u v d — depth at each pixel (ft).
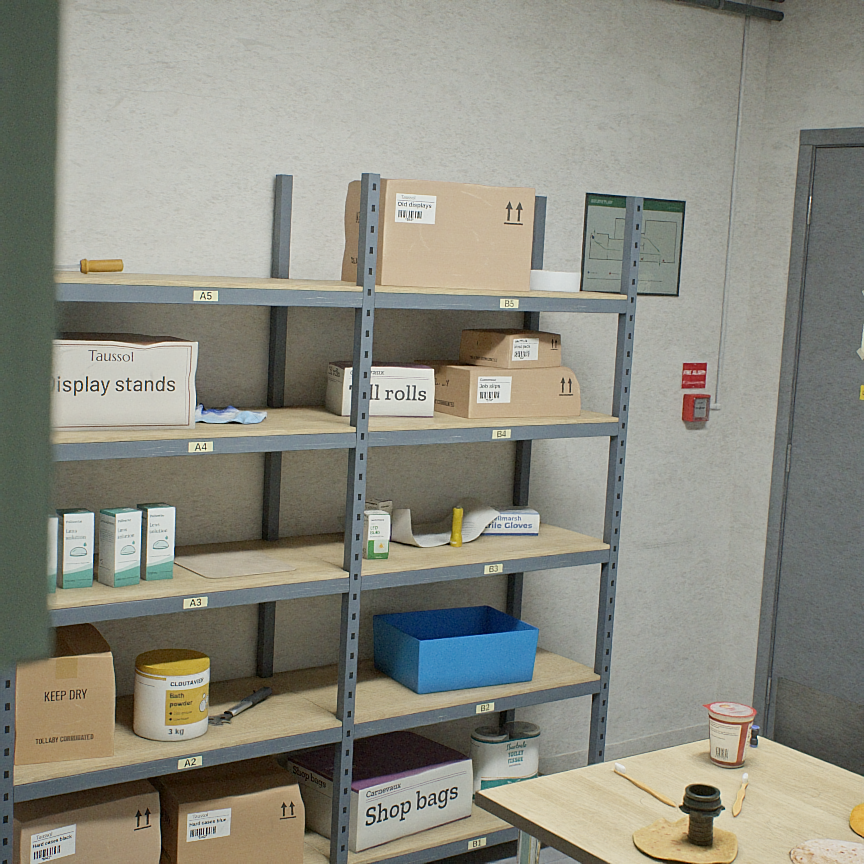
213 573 11.354
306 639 13.303
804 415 15.648
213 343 12.337
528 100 14.001
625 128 14.792
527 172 14.111
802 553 15.729
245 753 11.312
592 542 13.434
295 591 11.388
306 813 12.763
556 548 13.073
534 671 13.548
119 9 11.455
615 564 13.436
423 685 12.660
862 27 14.882
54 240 1.940
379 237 12.010
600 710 13.574
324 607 13.374
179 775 12.017
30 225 1.918
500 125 13.841
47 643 2.011
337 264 12.966
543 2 13.951
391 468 13.616
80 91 11.356
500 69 13.752
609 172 14.742
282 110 12.432
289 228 12.446
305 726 11.675
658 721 16.266
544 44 14.026
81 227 11.508
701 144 15.465
